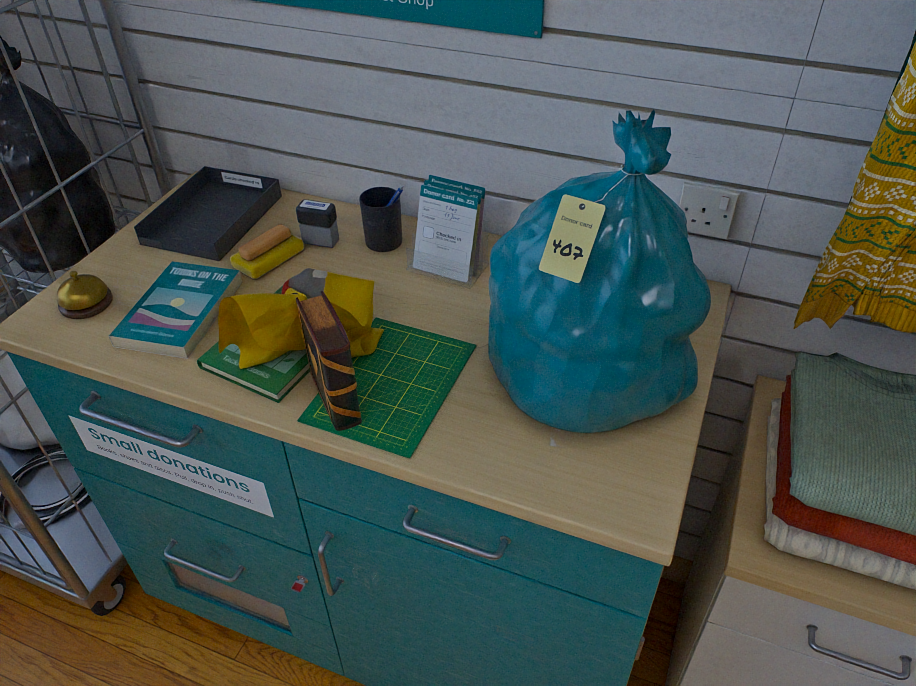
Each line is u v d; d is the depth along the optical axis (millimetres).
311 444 1050
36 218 1426
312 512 1205
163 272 1291
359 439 1036
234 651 1766
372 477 1070
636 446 1023
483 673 1347
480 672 1350
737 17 1019
